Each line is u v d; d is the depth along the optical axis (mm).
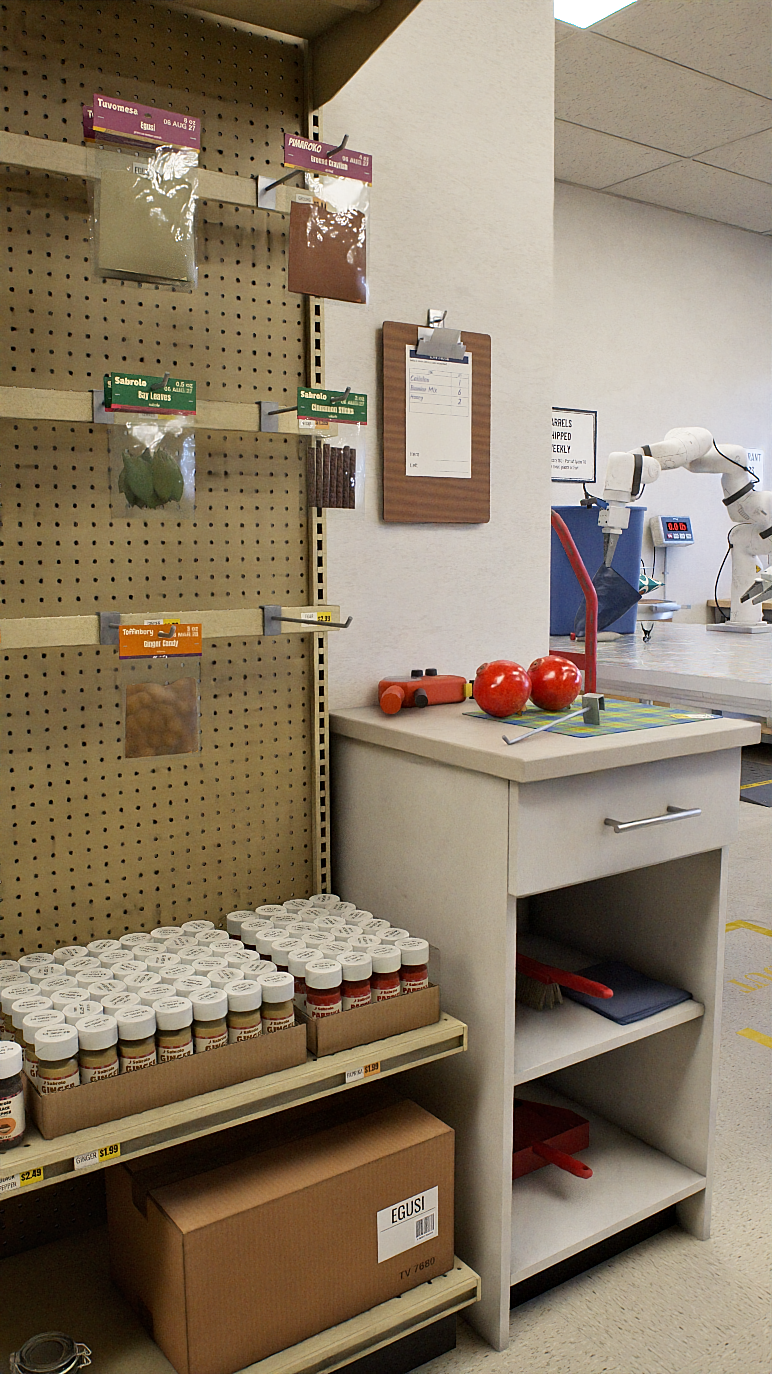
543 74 1928
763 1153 2034
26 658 1518
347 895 1781
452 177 1839
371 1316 1395
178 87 1494
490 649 1992
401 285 1804
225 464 1595
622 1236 1746
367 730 1671
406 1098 1544
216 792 1641
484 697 1667
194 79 1506
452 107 1825
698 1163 1770
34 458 1438
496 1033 1480
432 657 1919
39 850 1496
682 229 5419
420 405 1831
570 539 2262
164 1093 1242
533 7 1900
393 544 1848
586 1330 1570
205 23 1505
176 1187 1327
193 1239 1242
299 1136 1447
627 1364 1500
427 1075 1626
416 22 1767
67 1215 1571
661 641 3012
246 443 1610
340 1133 1454
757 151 4531
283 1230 1315
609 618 2981
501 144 1891
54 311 1432
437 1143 1446
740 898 3532
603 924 1917
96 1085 1194
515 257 1933
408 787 1612
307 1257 1340
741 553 3331
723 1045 2487
